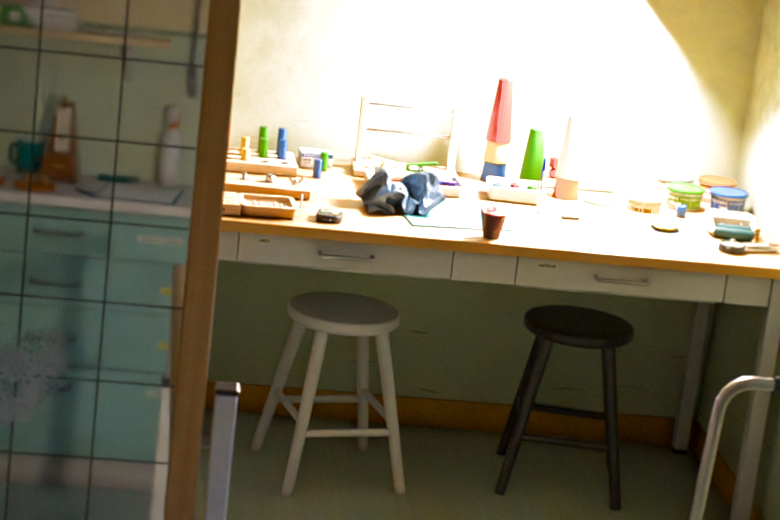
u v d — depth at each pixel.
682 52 5.744
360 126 5.627
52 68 2.525
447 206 5.354
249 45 5.639
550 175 5.720
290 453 5.336
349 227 5.045
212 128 2.547
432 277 5.126
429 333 5.902
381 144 5.743
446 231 5.115
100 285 2.588
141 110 2.545
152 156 2.559
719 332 5.888
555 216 5.395
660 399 6.014
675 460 5.931
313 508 5.281
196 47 2.534
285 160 5.540
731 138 5.822
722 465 5.713
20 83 2.525
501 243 5.062
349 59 5.672
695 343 5.898
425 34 5.671
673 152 5.819
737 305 5.733
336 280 5.837
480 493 5.512
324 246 5.061
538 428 5.996
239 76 5.659
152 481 2.650
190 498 2.648
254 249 5.048
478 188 5.606
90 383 2.614
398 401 5.938
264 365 5.887
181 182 2.569
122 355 2.610
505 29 5.685
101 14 2.516
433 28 5.668
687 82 5.768
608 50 5.725
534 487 5.599
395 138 5.742
